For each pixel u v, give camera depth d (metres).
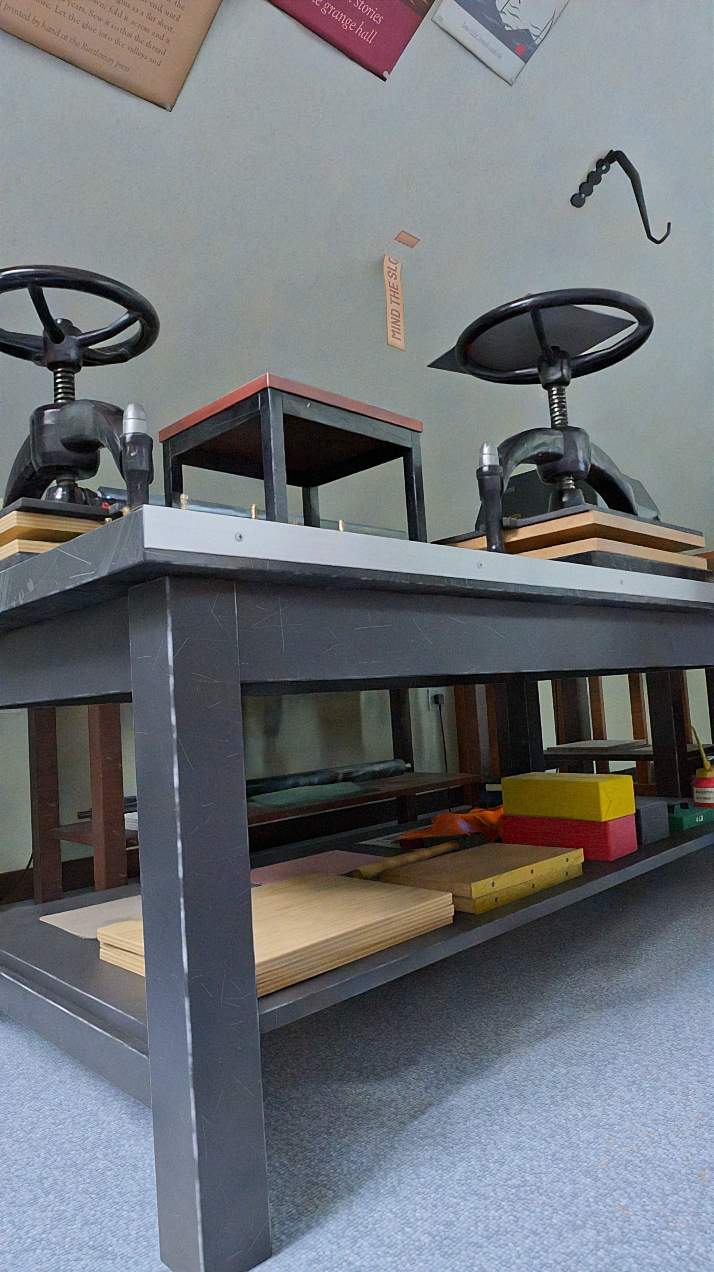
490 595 0.875
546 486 2.285
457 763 3.101
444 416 2.508
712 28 1.821
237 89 1.477
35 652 0.849
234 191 1.631
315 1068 0.933
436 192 1.849
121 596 0.707
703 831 1.404
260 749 2.455
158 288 1.727
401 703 2.711
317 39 1.469
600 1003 1.069
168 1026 0.602
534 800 1.315
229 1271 0.583
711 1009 1.021
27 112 1.352
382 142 1.691
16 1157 0.773
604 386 2.767
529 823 1.314
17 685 0.885
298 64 1.489
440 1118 0.802
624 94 1.861
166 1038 0.604
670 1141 0.731
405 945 0.872
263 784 2.191
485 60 1.640
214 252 1.720
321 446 1.312
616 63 1.786
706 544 4.380
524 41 1.643
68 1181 0.728
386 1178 0.705
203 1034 0.590
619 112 1.895
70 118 1.390
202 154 1.543
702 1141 0.727
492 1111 0.809
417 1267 0.589
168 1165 0.601
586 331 1.437
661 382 2.908
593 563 1.143
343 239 1.838
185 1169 0.584
